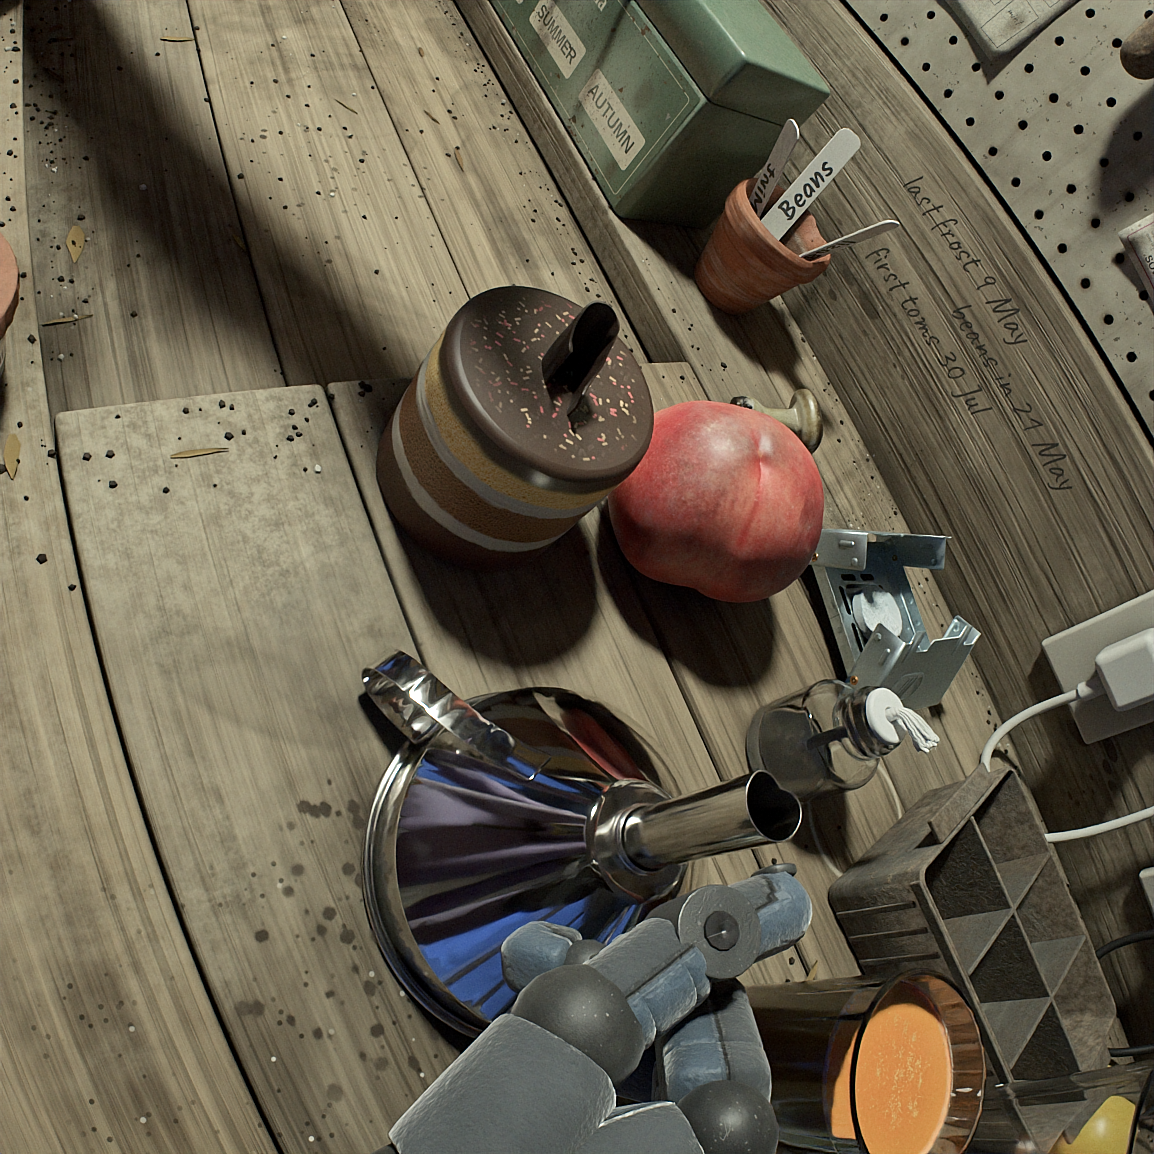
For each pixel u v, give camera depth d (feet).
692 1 1.309
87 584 0.766
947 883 1.137
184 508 0.860
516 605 1.050
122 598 0.780
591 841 0.712
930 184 1.470
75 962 0.607
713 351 1.546
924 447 1.610
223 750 0.775
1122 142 1.187
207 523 0.868
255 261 1.178
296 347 1.153
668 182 1.525
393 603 0.956
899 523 1.649
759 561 1.040
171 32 1.289
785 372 1.658
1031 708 1.427
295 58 1.438
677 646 1.167
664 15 1.366
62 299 0.969
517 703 0.876
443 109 1.611
